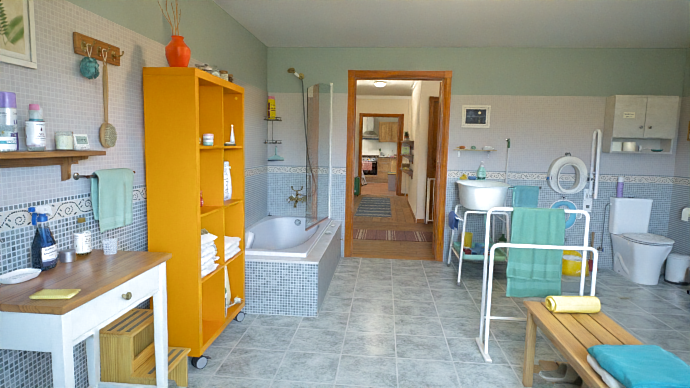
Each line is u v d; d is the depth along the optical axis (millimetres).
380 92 10371
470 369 2543
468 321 3245
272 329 3030
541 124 4686
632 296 3887
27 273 1544
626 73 4562
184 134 2271
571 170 4711
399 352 2733
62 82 1800
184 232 2331
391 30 4067
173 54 2275
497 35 4162
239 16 3725
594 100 4612
